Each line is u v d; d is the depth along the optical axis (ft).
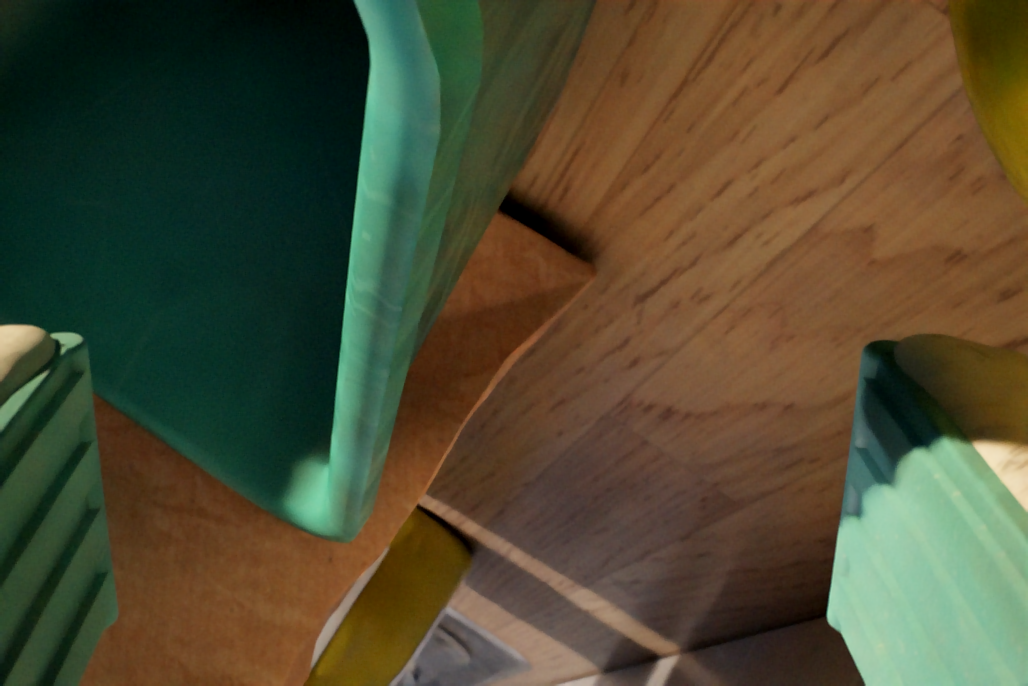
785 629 1.303
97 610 0.330
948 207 0.659
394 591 1.671
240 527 0.818
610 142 0.785
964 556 0.261
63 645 0.307
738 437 1.022
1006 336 0.720
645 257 0.874
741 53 0.653
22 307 0.717
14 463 0.273
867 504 0.325
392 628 1.663
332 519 0.639
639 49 0.696
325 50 0.774
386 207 0.314
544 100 0.644
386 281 0.352
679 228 0.821
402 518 0.831
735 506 1.138
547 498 1.403
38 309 0.718
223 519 0.819
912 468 0.293
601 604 1.633
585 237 0.897
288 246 0.743
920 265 0.713
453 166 0.311
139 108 0.752
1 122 0.741
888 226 0.701
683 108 0.717
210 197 0.745
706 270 0.845
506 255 0.886
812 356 0.859
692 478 1.140
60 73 0.752
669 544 1.312
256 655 0.790
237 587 0.801
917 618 0.294
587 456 1.235
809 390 0.898
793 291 0.808
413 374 0.879
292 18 0.776
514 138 0.601
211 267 0.735
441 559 1.703
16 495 0.272
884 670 0.309
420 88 0.260
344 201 0.753
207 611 0.791
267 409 0.720
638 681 1.706
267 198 0.748
